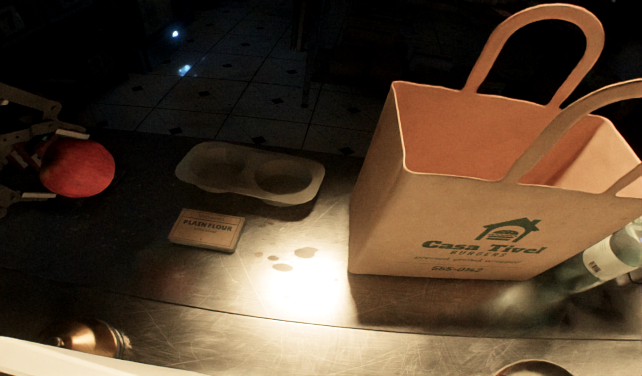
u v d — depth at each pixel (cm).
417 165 45.2
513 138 39.3
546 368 33.9
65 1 143.2
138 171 53.1
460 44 316.0
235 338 35.1
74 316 32.1
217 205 50.4
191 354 33.3
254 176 49.5
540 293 45.6
